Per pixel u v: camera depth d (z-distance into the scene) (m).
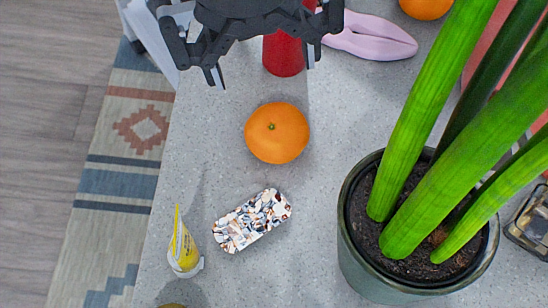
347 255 0.473
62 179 1.578
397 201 0.480
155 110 1.691
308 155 0.626
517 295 0.569
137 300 0.544
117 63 1.759
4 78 1.714
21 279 1.449
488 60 0.307
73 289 1.440
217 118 0.641
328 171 0.619
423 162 0.501
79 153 1.617
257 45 0.691
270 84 0.666
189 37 0.690
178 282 0.554
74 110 1.679
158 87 1.729
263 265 0.566
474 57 0.659
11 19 1.813
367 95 0.667
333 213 0.596
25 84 1.709
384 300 0.518
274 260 0.569
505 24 0.286
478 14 0.269
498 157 0.296
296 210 0.595
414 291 0.437
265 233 0.569
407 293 0.442
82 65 1.753
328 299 0.555
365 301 0.556
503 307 0.562
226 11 0.370
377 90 0.671
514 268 0.581
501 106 0.263
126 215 1.536
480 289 0.569
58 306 1.420
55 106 1.682
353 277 0.510
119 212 1.539
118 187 1.572
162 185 0.599
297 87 0.666
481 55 0.654
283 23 0.419
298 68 0.663
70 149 1.621
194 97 0.652
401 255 0.447
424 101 0.330
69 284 1.445
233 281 0.557
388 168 0.401
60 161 1.602
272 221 0.572
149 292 0.548
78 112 1.677
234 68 0.673
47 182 1.572
